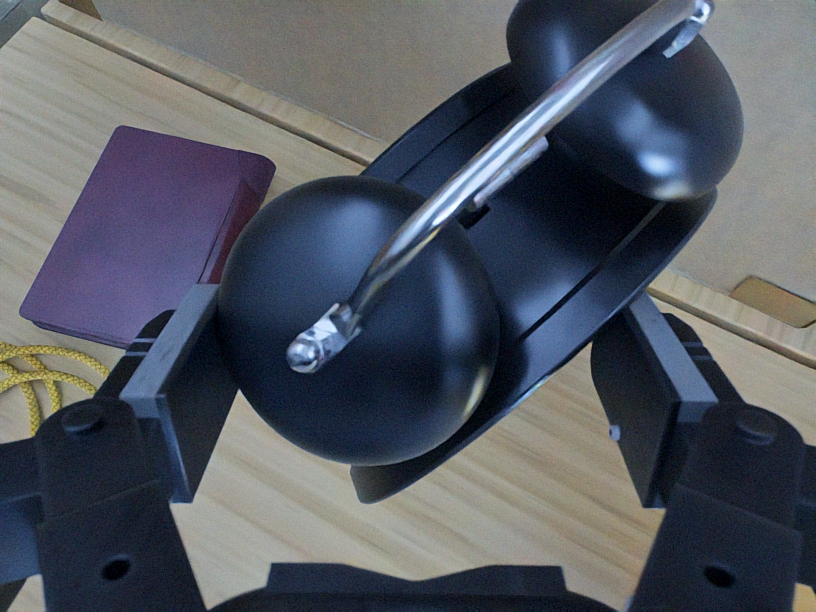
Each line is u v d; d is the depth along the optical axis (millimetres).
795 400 316
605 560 287
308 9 303
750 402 315
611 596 281
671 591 56
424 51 289
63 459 77
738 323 332
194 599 55
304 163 369
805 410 314
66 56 399
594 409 313
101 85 391
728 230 292
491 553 288
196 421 102
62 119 381
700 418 90
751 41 210
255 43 349
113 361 322
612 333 115
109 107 384
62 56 399
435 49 284
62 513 70
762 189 261
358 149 373
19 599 280
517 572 65
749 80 222
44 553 59
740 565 58
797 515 79
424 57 292
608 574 285
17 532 80
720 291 334
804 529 79
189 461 99
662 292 340
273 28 329
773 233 280
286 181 364
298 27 318
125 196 338
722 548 60
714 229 296
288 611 61
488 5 249
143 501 65
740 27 207
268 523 293
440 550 288
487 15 254
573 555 288
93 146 373
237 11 331
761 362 323
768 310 327
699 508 64
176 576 57
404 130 350
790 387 318
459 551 288
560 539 290
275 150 372
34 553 83
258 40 345
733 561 58
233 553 288
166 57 399
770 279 307
